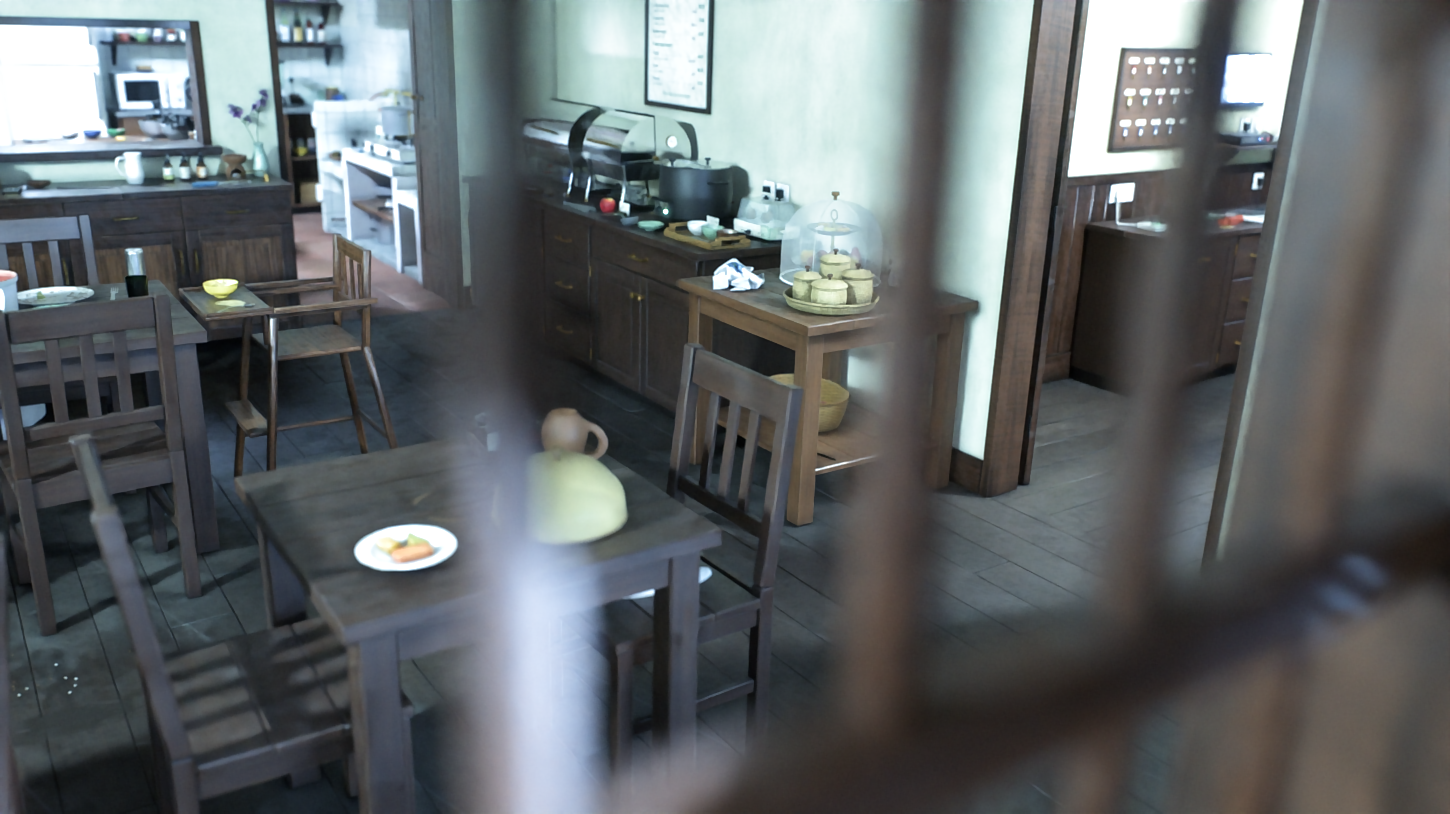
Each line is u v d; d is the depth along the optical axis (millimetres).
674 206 5146
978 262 4243
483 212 239
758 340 4916
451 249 247
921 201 309
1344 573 503
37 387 3894
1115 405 5514
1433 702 600
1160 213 389
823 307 3937
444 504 2360
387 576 2056
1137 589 426
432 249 7075
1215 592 462
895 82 305
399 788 2065
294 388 5351
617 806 326
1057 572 3811
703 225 4902
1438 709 598
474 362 252
